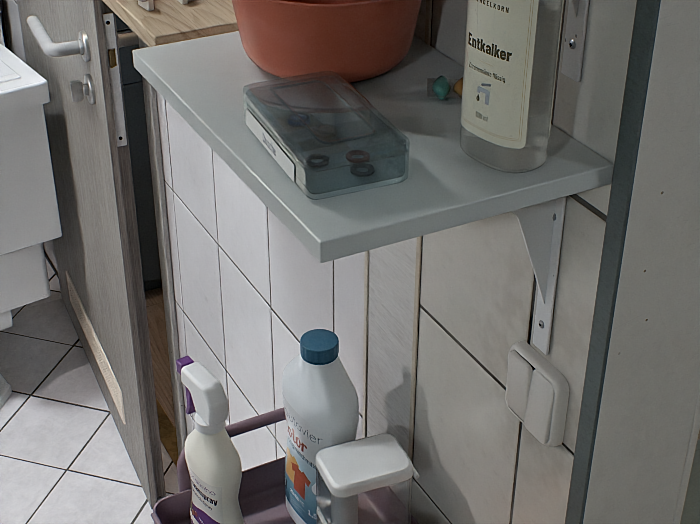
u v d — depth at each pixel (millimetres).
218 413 1317
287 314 1694
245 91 1050
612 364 1021
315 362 1339
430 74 1084
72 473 2566
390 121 999
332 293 1526
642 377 1051
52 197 2469
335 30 1009
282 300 1698
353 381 1535
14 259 2598
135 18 1202
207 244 1950
